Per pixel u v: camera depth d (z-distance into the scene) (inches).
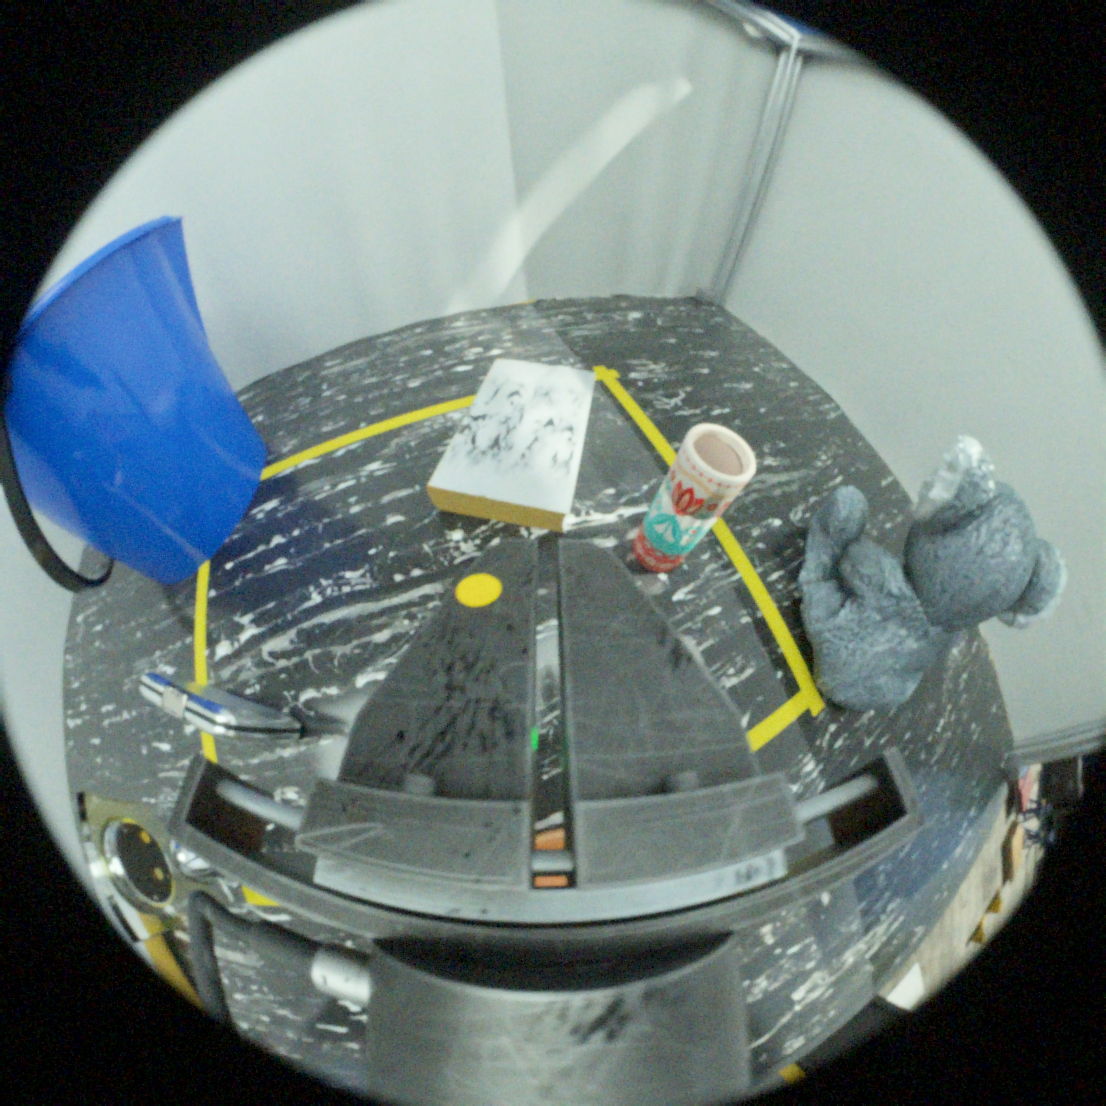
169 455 5.77
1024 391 4.68
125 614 6.99
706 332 17.67
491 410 10.88
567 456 10.13
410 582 9.10
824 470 12.74
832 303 12.96
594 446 11.90
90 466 3.23
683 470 6.51
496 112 7.01
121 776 4.04
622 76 5.81
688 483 6.52
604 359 14.75
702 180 12.00
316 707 7.21
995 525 3.44
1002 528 3.28
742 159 10.47
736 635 8.99
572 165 10.57
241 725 4.65
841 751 7.29
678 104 7.26
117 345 2.76
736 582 9.79
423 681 2.38
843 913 4.44
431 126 6.83
